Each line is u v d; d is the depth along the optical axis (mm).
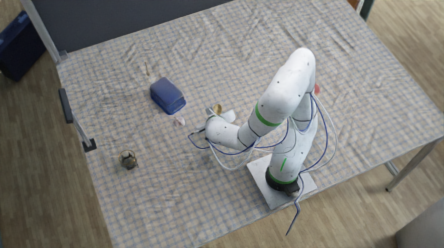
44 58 3410
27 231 2679
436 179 2890
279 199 1879
